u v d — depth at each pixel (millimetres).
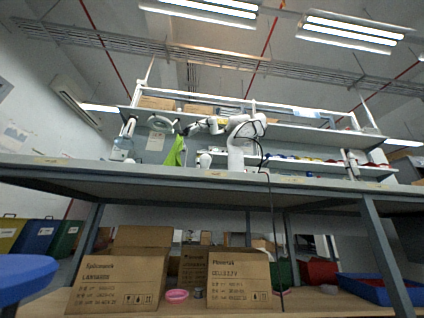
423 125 3931
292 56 2479
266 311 712
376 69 2625
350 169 1156
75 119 2906
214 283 754
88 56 2604
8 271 244
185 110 1314
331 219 1409
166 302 757
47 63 2316
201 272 1135
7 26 1810
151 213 1229
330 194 648
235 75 2828
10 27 1838
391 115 3123
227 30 2183
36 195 2322
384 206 1019
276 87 3036
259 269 794
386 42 1678
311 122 3988
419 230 1158
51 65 2378
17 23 1766
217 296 735
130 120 1100
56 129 2548
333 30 1602
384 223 1471
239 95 3256
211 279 760
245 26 1578
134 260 733
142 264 732
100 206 1115
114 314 642
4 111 1868
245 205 1230
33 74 2144
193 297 820
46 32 1819
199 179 583
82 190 891
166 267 877
